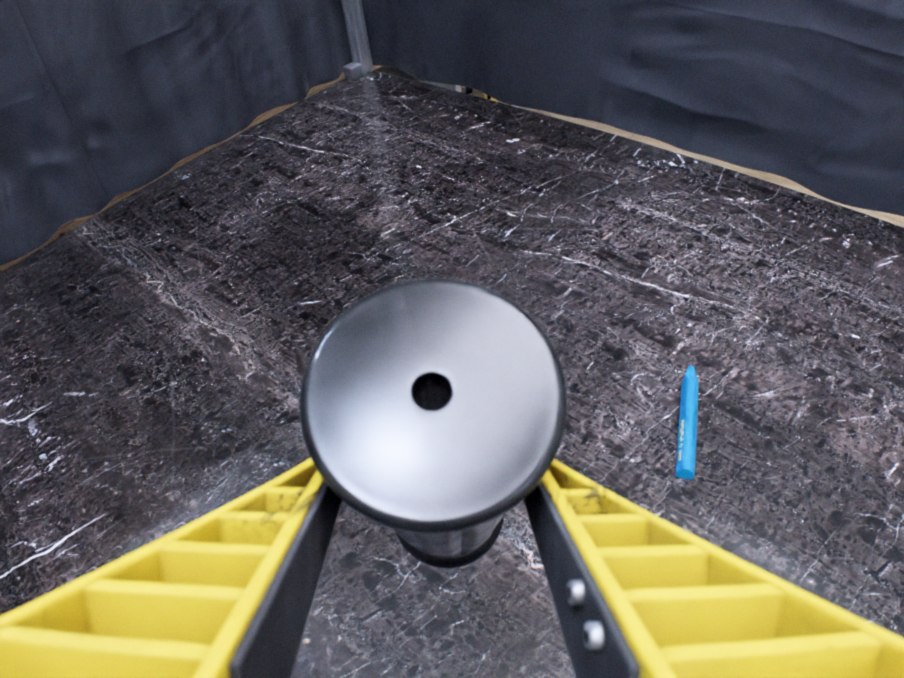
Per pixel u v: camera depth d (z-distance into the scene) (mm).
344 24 850
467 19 733
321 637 333
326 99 823
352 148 716
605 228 560
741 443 390
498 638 324
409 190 638
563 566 84
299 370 477
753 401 411
